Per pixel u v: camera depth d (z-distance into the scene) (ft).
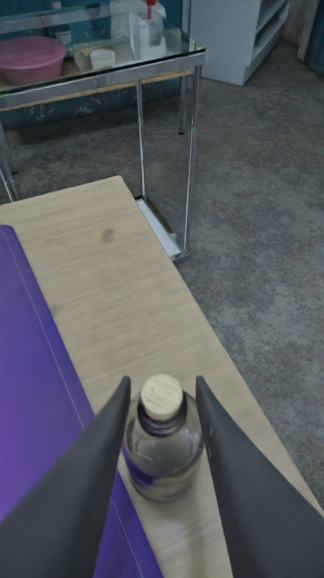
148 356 0.885
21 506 0.240
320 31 7.879
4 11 5.745
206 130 6.968
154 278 1.027
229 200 5.789
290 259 5.065
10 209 1.192
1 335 0.910
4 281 1.009
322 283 4.821
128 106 7.476
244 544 0.230
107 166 6.296
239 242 5.253
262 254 5.118
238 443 0.328
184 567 0.648
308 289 4.762
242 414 0.805
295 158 6.448
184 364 0.874
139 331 0.926
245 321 4.471
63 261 1.063
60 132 6.903
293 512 0.232
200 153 6.531
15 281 1.010
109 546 0.660
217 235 5.334
